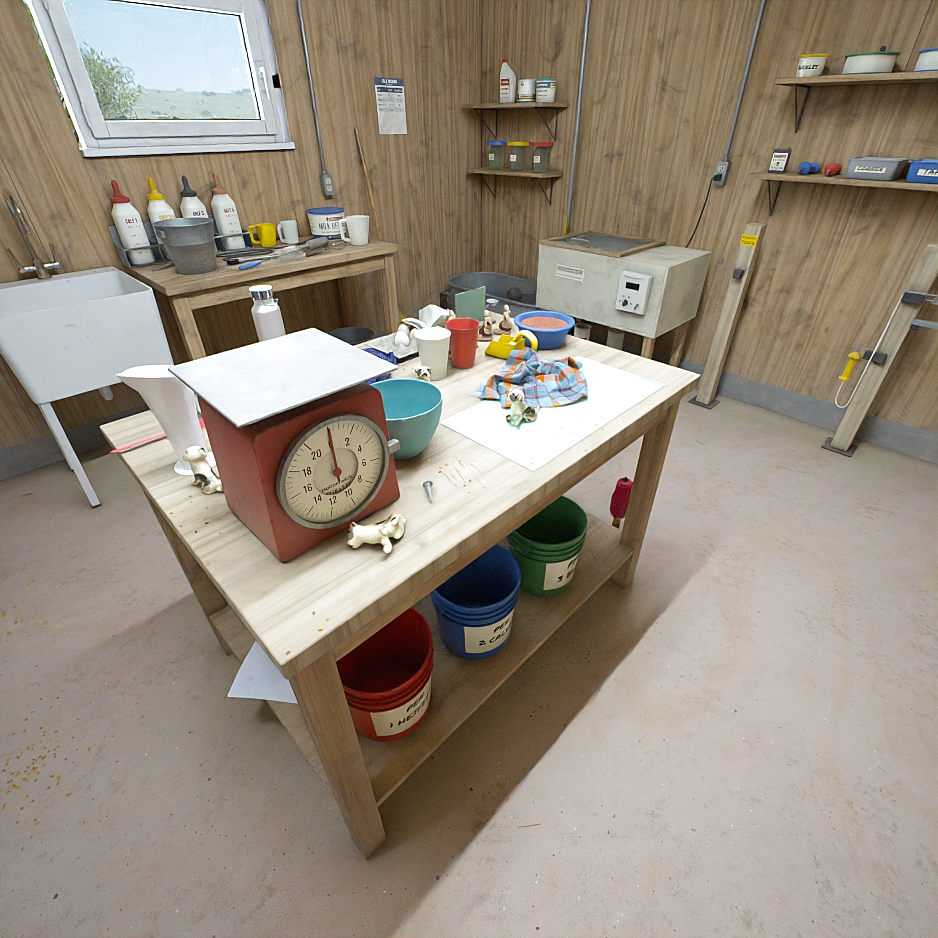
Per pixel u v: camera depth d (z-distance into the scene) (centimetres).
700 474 240.3
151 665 155.6
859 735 137.4
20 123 194.8
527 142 321.0
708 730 138.8
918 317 229.3
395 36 284.2
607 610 173.3
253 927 104.5
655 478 153.8
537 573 146.9
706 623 168.6
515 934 103.7
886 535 204.4
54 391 191.0
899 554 195.4
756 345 284.1
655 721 141.0
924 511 217.1
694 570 188.7
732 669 154.4
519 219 362.0
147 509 218.9
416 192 335.8
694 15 241.1
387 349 147.6
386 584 74.0
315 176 284.3
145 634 165.1
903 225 219.9
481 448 104.9
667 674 153.0
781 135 236.9
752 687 149.4
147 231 237.9
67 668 154.7
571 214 331.3
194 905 107.5
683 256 256.7
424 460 101.2
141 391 85.6
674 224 288.1
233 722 140.8
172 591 180.4
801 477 238.2
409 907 107.3
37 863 113.4
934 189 192.2
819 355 263.9
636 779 128.4
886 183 201.1
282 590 73.0
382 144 305.0
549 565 143.9
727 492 228.6
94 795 125.2
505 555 137.0
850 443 252.5
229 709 144.0
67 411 244.8
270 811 122.5
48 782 127.6
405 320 152.0
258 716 142.3
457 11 304.5
